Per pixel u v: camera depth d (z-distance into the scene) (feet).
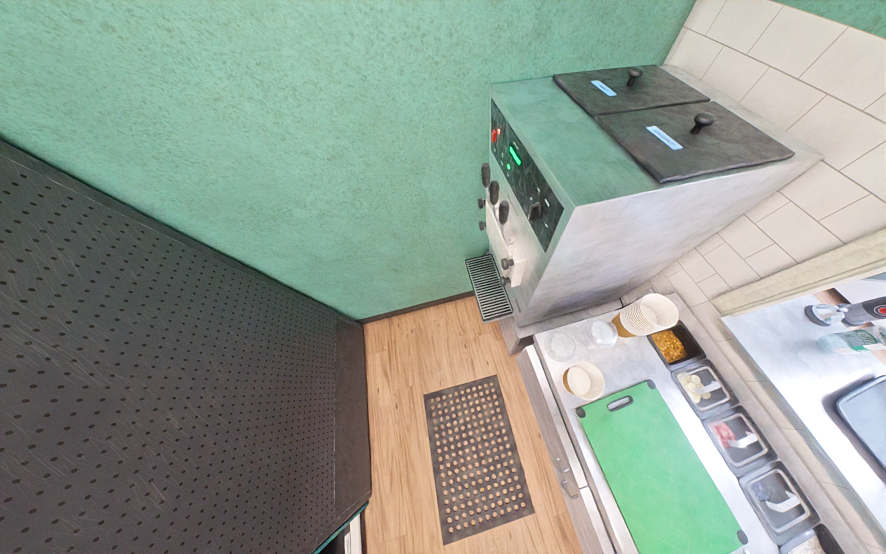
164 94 1.368
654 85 1.629
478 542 3.719
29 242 1.278
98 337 1.467
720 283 2.136
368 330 5.460
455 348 5.263
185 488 1.685
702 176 1.176
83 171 1.557
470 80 1.796
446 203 2.885
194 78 1.352
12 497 1.026
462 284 5.147
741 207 1.622
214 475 1.888
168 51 1.228
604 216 1.202
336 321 4.362
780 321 2.085
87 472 1.275
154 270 1.866
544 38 1.683
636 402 2.026
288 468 2.572
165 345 1.812
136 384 1.588
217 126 1.588
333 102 1.672
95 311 1.483
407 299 5.030
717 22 1.630
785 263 1.656
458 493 4.005
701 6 1.688
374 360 5.126
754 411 2.022
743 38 1.528
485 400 4.721
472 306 5.770
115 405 1.462
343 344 4.382
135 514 1.407
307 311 3.636
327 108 1.693
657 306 2.046
